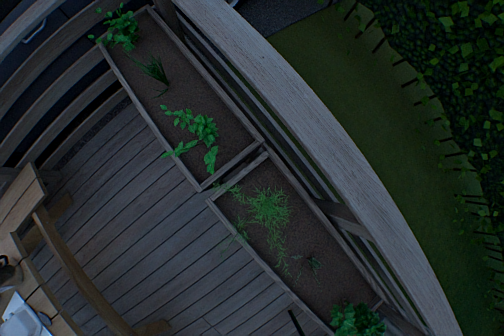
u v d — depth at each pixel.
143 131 1.307
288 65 0.439
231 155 0.690
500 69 0.630
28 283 0.476
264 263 0.633
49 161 1.040
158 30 0.707
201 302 1.235
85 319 1.104
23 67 0.512
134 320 1.160
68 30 0.566
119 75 0.640
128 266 1.205
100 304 0.817
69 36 0.591
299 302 0.630
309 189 0.985
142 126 1.309
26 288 0.471
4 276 0.392
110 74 0.953
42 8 0.385
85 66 0.778
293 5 1.537
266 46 0.438
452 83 0.951
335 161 0.428
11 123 0.709
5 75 0.535
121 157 1.274
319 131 0.431
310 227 0.696
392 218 0.431
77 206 1.200
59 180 1.187
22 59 0.561
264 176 0.692
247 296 1.272
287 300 1.297
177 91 0.694
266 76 0.430
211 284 1.256
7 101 0.539
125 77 0.672
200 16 0.430
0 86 0.542
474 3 0.531
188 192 1.303
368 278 0.664
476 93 0.834
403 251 0.427
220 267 1.275
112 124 1.286
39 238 0.755
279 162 0.669
